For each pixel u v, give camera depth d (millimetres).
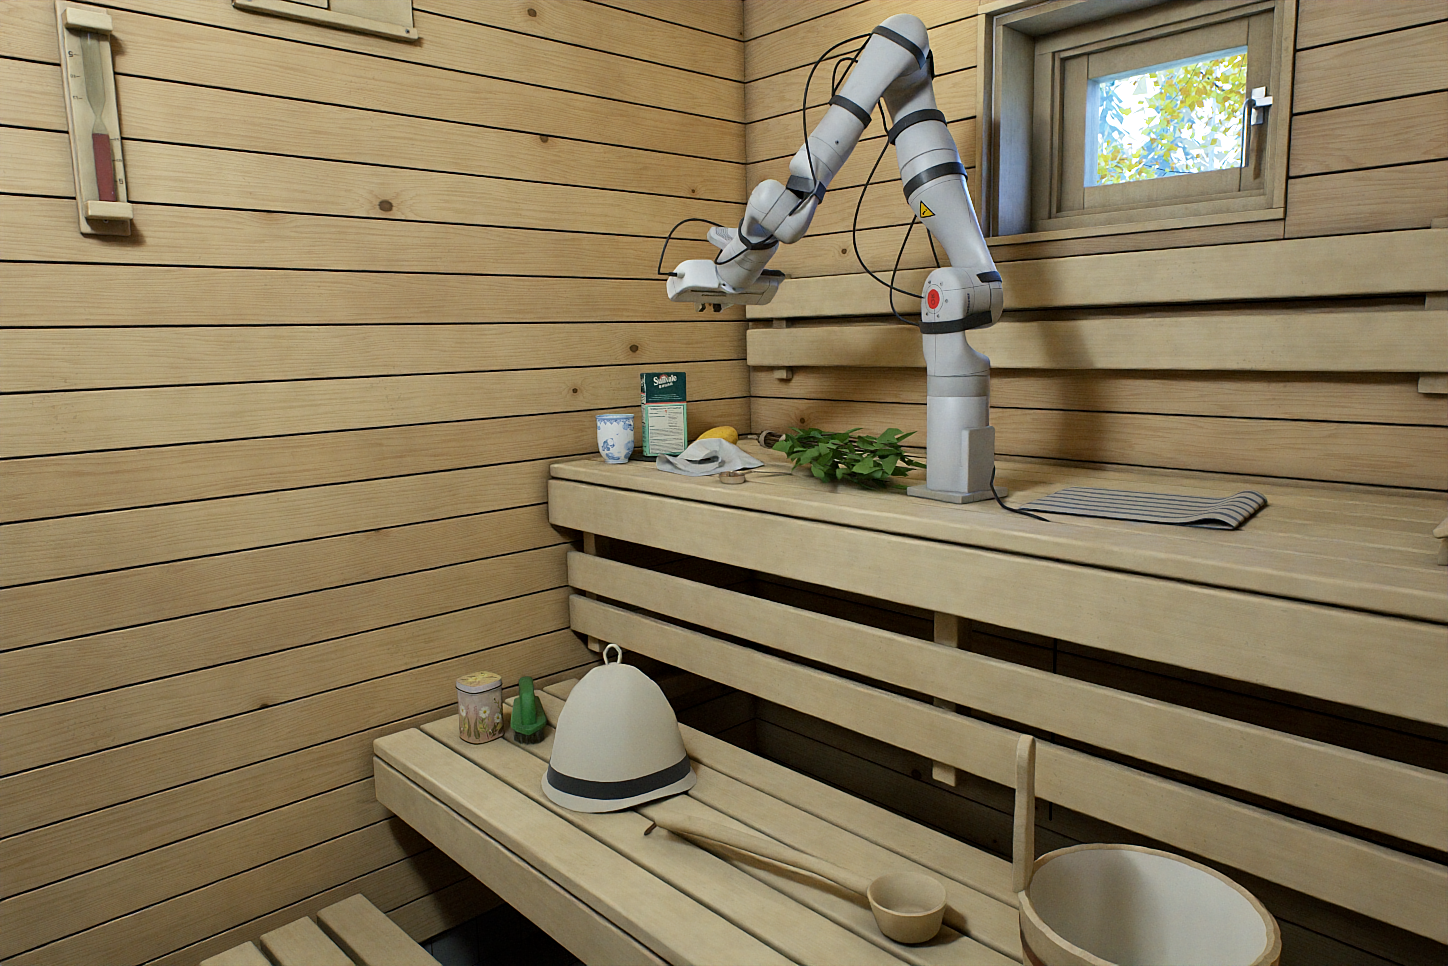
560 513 1955
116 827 1503
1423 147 1340
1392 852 983
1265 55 1621
